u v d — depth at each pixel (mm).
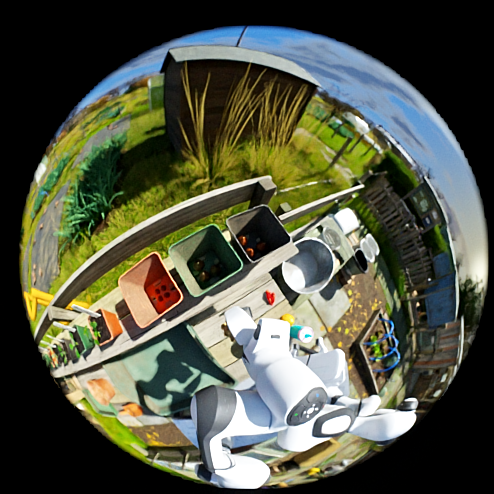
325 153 3276
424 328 1718
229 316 309
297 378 138
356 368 1501
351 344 1623
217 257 426
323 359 257
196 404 120
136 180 1686
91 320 201
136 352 483
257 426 109
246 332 288
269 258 465
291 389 123
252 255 419
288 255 485
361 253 1653
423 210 1917
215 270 379
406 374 1613
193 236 326
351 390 1341
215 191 359
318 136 3760
